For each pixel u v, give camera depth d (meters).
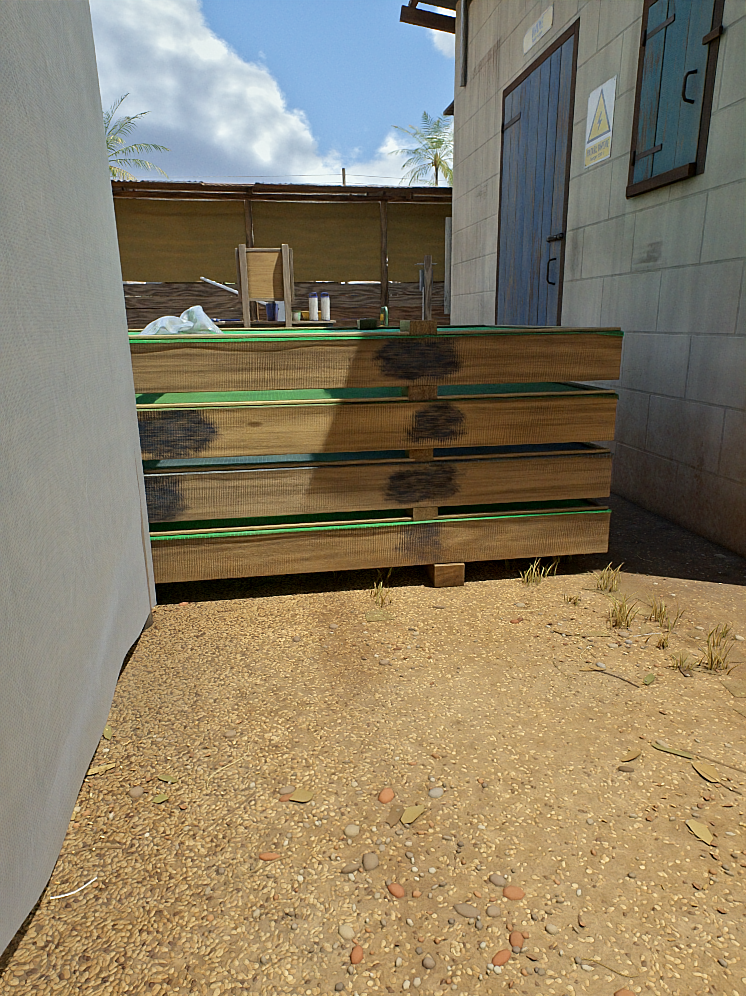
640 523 2.613
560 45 3.373
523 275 3.960
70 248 1.204
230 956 0.871
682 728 1.327
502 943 0.883
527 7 3.754
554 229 3.526
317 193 13.856
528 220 3.849
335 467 1.896
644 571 2.128
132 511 1.619
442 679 1.510
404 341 1.835
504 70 4.128
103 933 0.908
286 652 1.641
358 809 1.118
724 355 2.282
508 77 4.069
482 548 2.021
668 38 2.514
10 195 0.926
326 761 1.238
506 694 1.448
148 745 1.295
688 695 1.440
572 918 0.918
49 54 1.156
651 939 0.889
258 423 1.824
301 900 0.949
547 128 3.553
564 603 1.899
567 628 1.748
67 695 1.043
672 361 2.569
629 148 2.799
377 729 1.331
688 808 1.116
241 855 1.029
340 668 1.563
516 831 1.068
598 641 1.677
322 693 1.460
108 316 1.479
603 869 0.996
